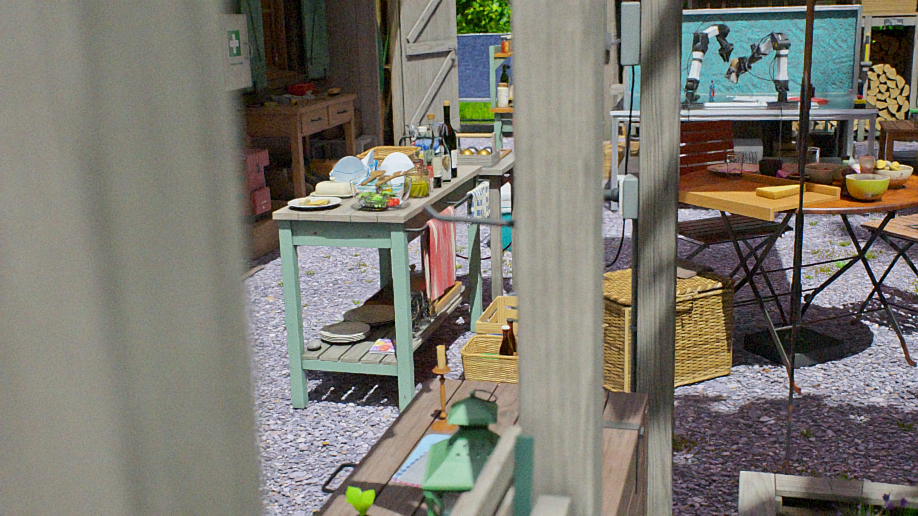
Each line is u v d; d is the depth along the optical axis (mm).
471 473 1607
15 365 285
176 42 304
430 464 1663
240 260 348
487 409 1624
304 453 3508
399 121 9644
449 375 4198
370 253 6267
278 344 4654
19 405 288
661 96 2405
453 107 10313
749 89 7879
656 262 2506
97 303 275
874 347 4369
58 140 263
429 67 9859
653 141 2436
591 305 1168
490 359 4157
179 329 312
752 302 4631
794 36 7707
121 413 285
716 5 8356
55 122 262
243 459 356
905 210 6989
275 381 4218
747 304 4616
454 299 4508
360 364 3796
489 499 1073
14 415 289
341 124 7687
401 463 2150
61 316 276
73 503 291
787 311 4876
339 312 5088
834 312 4839
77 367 279
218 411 337
